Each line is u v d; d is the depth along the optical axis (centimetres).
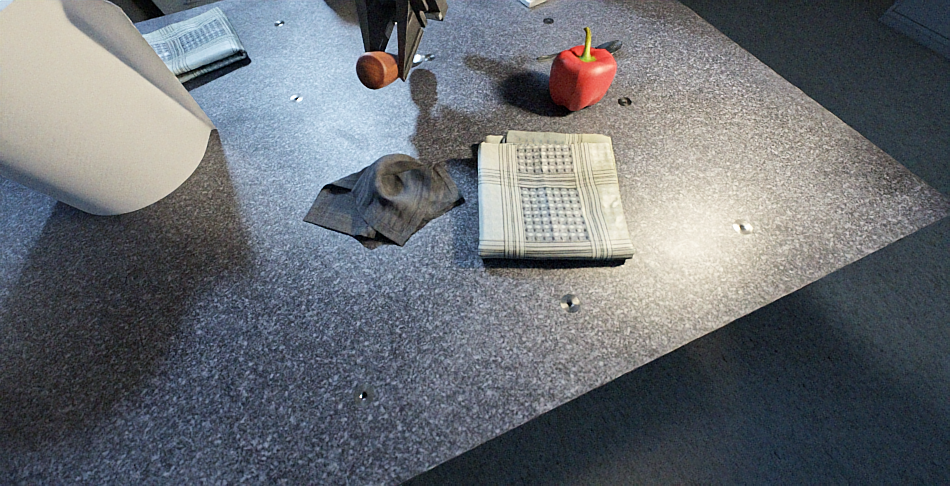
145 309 34.4
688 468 94.7
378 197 36.2
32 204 41.9
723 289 32.2
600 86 39.9
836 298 114.8
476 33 53.9
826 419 98.5
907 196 35.9
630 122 43.0
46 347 33.0
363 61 34.6
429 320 32.3
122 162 35.9
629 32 51.9
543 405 28.3
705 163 39.3
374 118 45.9
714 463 95.0
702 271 33.1
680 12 53.7
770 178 37.9
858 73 165.5
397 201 36.2
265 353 31.6
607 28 52.7
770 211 35.9
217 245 37.6
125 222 39.8
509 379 29.4
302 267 35.7
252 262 36.3
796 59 172.8
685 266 33.5
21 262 37.9
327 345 31.7
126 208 39.8
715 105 43.6
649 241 35.0
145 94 36.8
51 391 31.0
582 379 29.1
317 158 43.0
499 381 29.4
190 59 50.2
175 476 27.3
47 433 29.3
